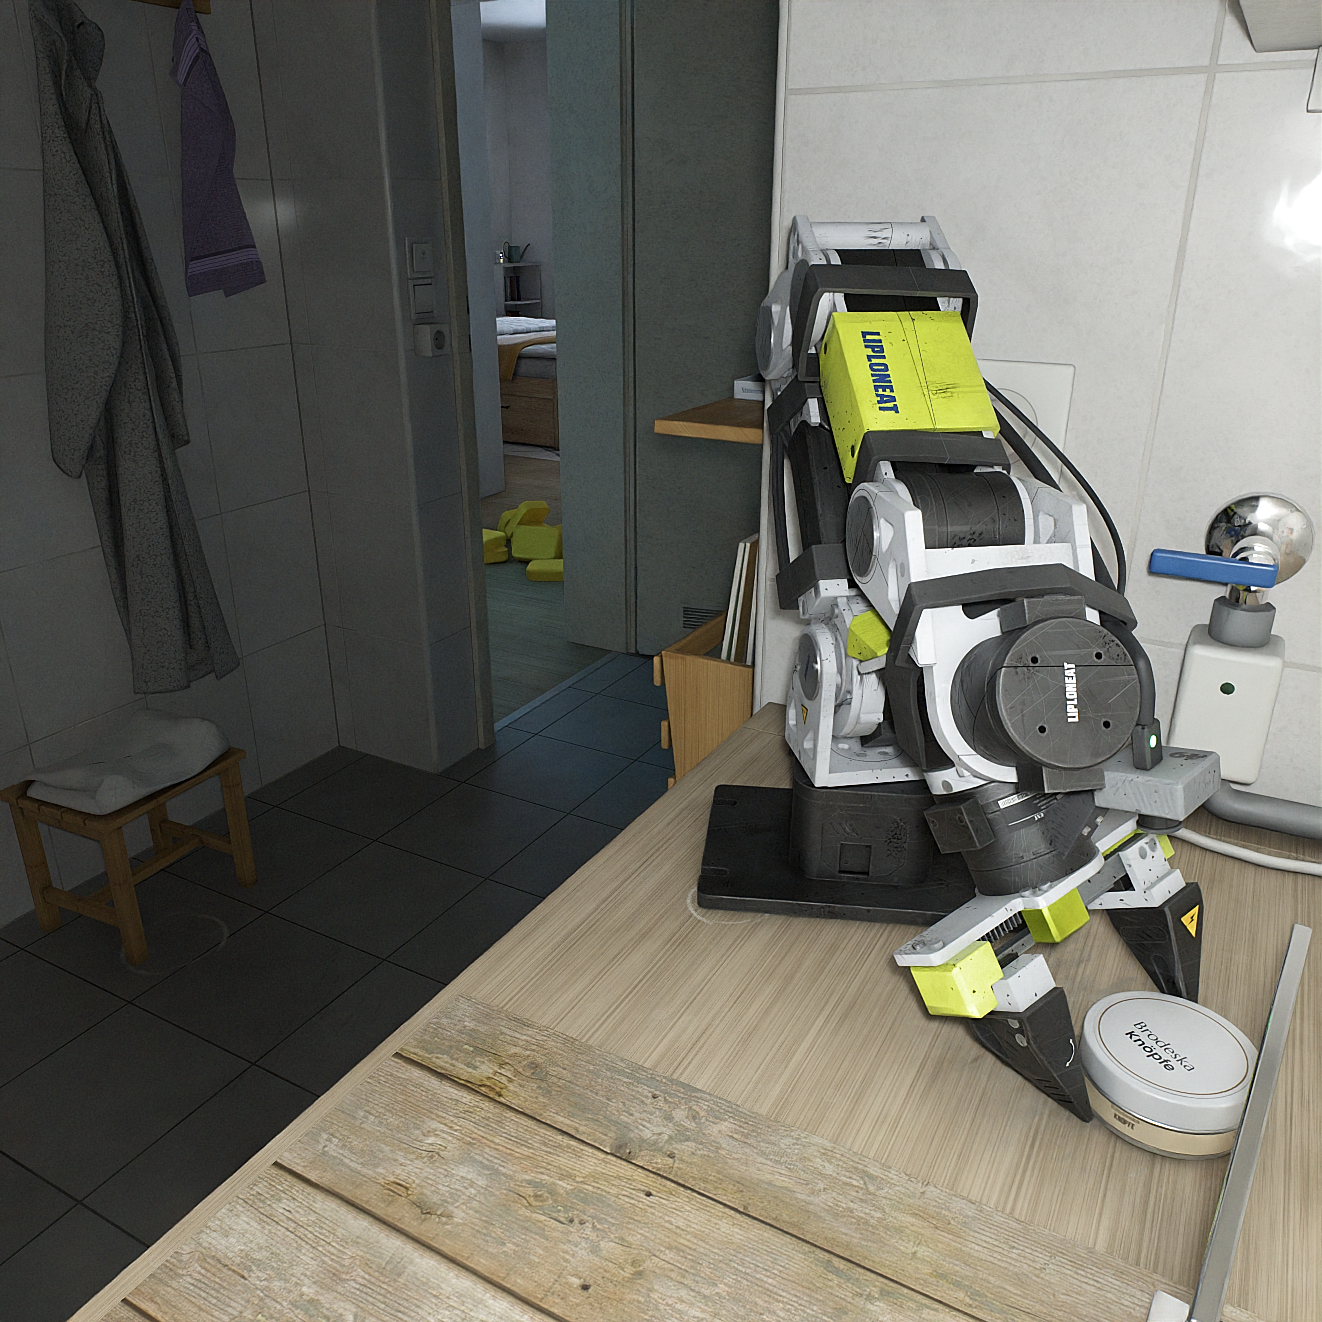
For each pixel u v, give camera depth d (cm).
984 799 46.3
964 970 42.8
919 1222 41.3
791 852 62.1
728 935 58.1
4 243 185.2
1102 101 62.6
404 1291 38.6
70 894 201.2
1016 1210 42.0
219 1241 40.4
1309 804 69.6
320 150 221.4
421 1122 45.8
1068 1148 44.8
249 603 245.5
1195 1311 23.6
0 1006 186.7
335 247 227.6
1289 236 60.4
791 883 60.8
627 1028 51.3
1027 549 45.1
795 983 54.4
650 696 309.2
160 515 203.3
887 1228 41.0
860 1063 49.3
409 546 245.0
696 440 306.3
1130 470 68.3
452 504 251.7
